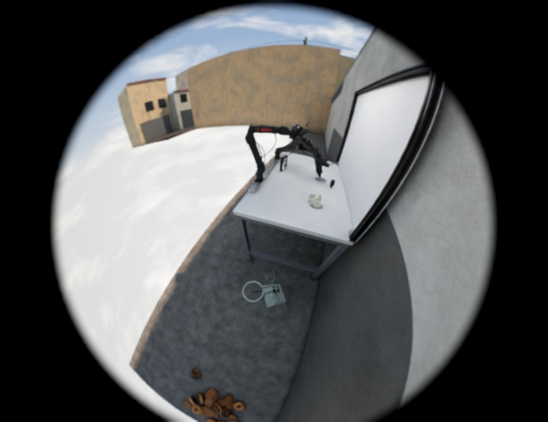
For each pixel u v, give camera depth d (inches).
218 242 61.66
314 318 39.12
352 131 40.67
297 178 45.62
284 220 31.40
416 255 10.67
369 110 24.44
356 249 29.26
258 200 35.90
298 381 22.43
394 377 4.42
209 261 54.55
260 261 56.67
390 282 14.09
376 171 22.54
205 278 49.12
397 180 14.68
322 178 45.54
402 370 4.29
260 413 15.14
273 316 41.64
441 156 6.81
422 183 10.96
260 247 61.44
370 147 25.59
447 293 4.57
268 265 55.62
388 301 12.84
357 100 33.40
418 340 5.14
